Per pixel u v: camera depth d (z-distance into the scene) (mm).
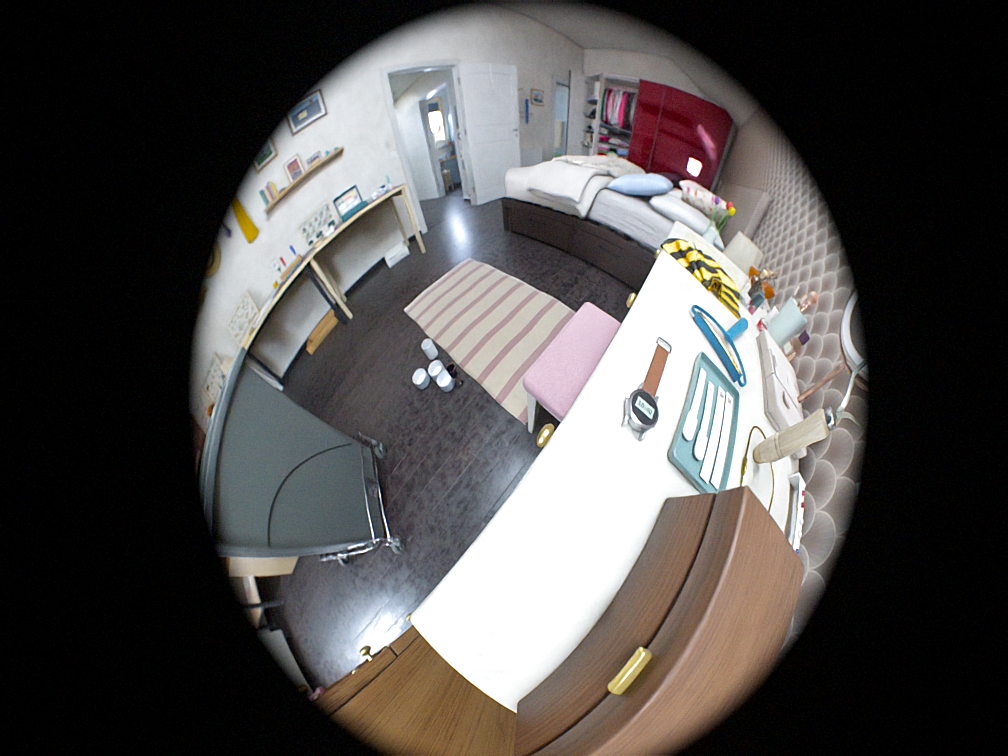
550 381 525
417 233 1551
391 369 1119
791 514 84
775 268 262
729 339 196
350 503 502
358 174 891
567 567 119
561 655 86
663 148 1545
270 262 540
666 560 86
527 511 138
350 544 435
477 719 72
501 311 1270
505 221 1742
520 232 1745
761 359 190
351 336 1298
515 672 79
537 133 2057
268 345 834
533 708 51
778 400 131
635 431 160
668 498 130
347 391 1063
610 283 1411
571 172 979
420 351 1165
